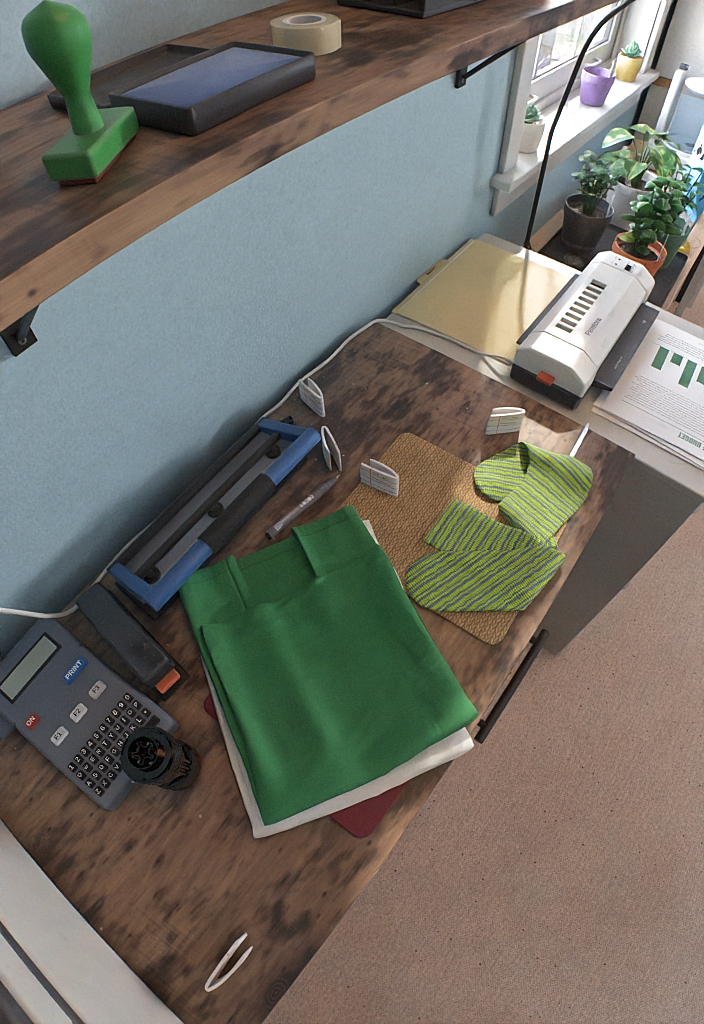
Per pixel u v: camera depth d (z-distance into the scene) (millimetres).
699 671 1285
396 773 506
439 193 860
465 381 795
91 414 537
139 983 408
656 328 880
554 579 628
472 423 753
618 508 836
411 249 889
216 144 257
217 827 498
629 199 1157
